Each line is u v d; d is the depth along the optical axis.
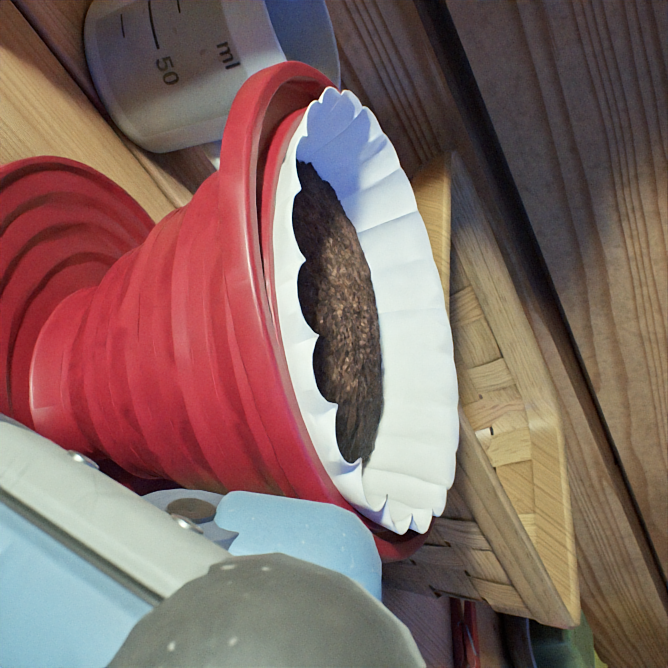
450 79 0.400
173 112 0.287
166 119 0.290
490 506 0.335
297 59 0.322
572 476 0.667
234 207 0.172
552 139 0.419
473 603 0.521
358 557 0.087
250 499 0.090
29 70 0.260
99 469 0.246
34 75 0.262
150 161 0.313
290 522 0.087
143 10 0.277
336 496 0.181
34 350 0.231
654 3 0.362
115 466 0.252
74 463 0.053
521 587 0.383
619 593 0.835
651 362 0.551
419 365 0.265
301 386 0.171
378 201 0.266
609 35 0.375
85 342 0.214
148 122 0.292
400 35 0.380
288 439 0.171
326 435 0.172
